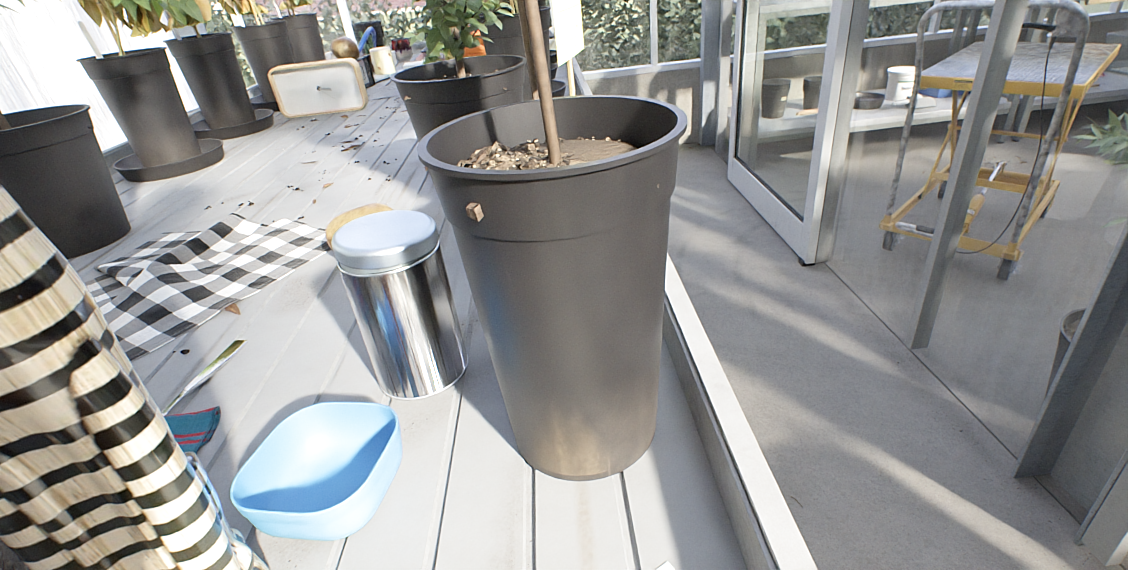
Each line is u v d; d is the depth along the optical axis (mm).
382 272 423
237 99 1453
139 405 251
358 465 419
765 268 2141
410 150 1187
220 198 1025
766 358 1683
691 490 378
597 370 333
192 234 877
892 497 1234
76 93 2071
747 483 324
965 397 1470
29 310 211
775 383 1585
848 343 1707
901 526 1173
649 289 326
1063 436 1185
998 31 1167
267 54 1661
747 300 1963
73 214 822
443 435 445
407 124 1398
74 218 824
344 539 375
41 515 243
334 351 562
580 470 384
